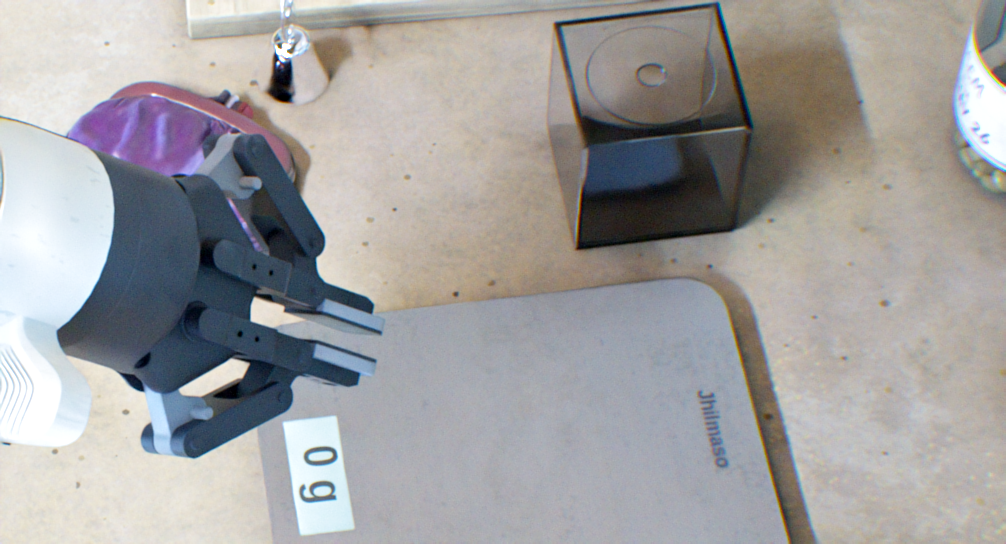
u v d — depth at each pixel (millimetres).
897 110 1394
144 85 1419
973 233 1350
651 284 1325
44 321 1013
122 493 1303
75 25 1463
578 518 1258
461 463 1278
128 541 1288
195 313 1067
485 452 1280
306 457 1285
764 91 1407
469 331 1318
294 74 1411
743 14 1435
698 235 1360
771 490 1259
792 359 1318
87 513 1298
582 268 1355
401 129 1410
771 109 1400
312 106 1422
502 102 1415
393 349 1315
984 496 1270
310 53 1409
